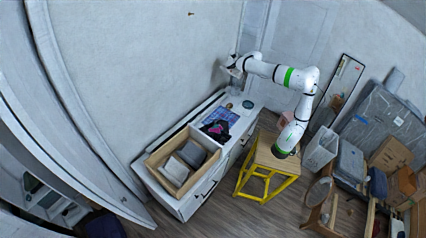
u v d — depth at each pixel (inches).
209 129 49.47
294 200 64.47
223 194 66.92
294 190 68.27
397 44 37.87
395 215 37.76
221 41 50.72
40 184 30.70
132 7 22.13
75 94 20.76
